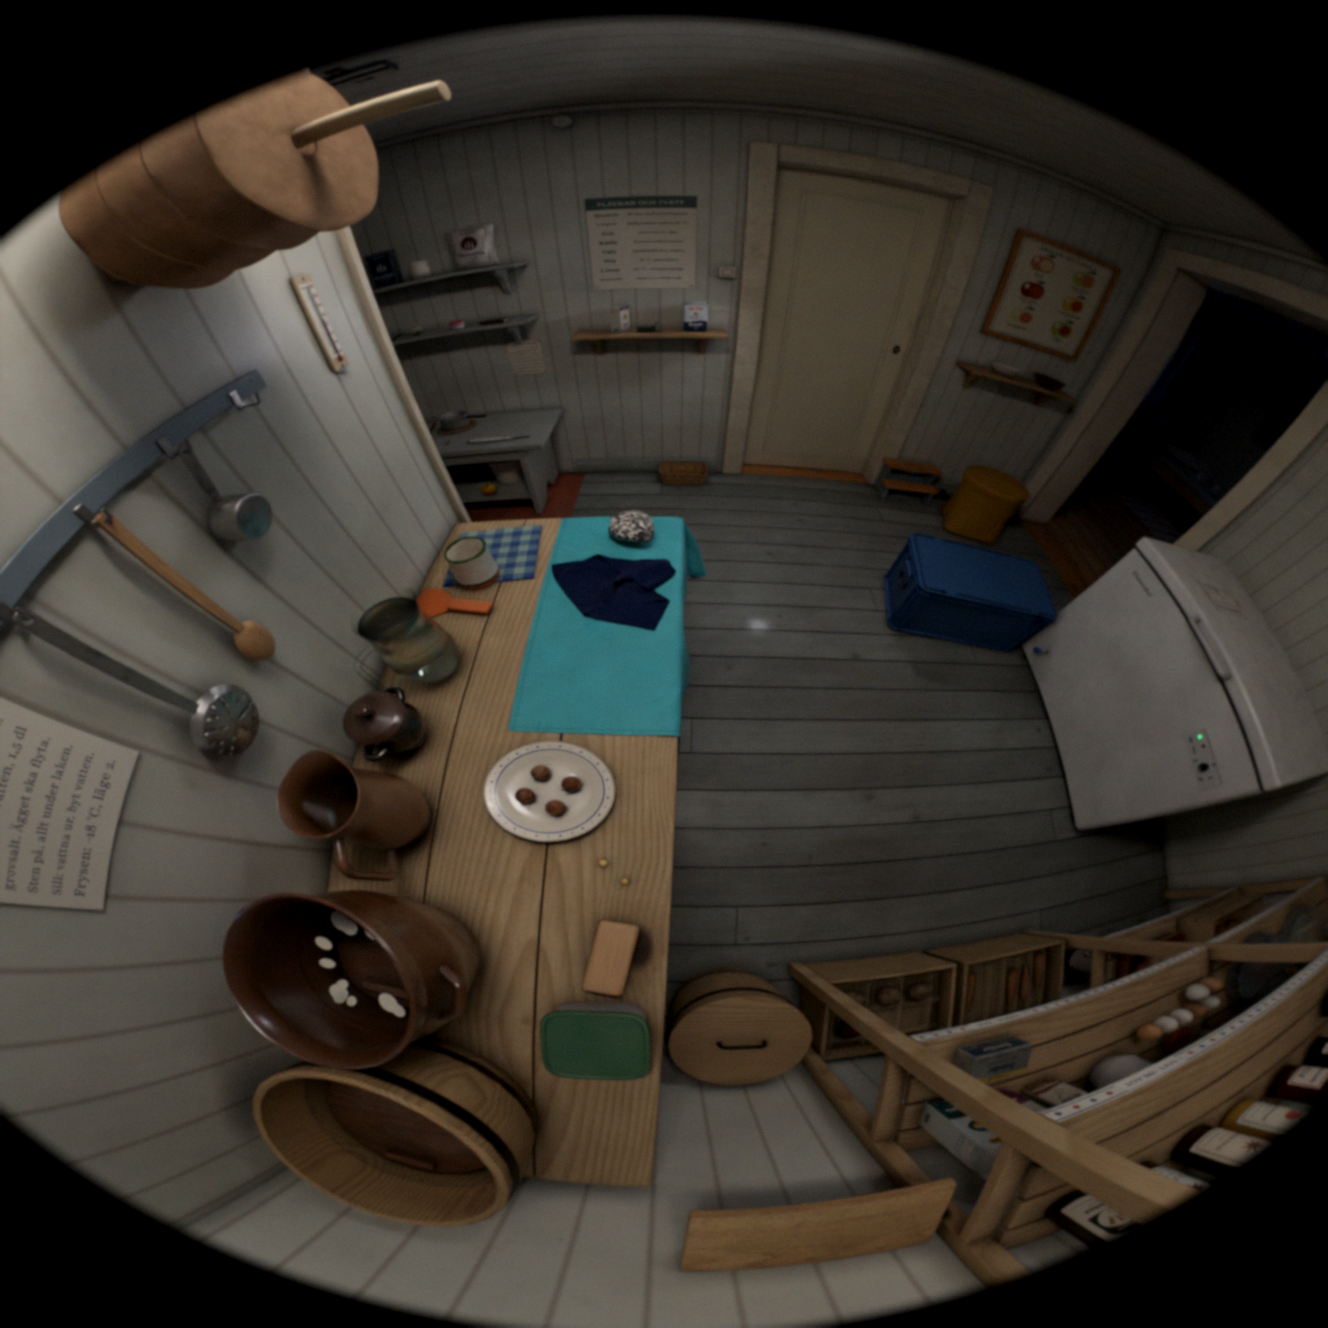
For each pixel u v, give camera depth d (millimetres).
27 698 176
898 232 871
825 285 1225
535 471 1972
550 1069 366
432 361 1584
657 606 815
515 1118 294
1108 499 2472
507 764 646
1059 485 1870
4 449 103
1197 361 1466
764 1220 138
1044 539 2108
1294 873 523
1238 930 417
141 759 293
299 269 279
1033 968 859
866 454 2215
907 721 1518
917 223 798
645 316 1410
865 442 2130
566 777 622
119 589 263
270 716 488
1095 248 568
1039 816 1289
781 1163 328
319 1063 226
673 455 2250
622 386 1805
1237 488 779
